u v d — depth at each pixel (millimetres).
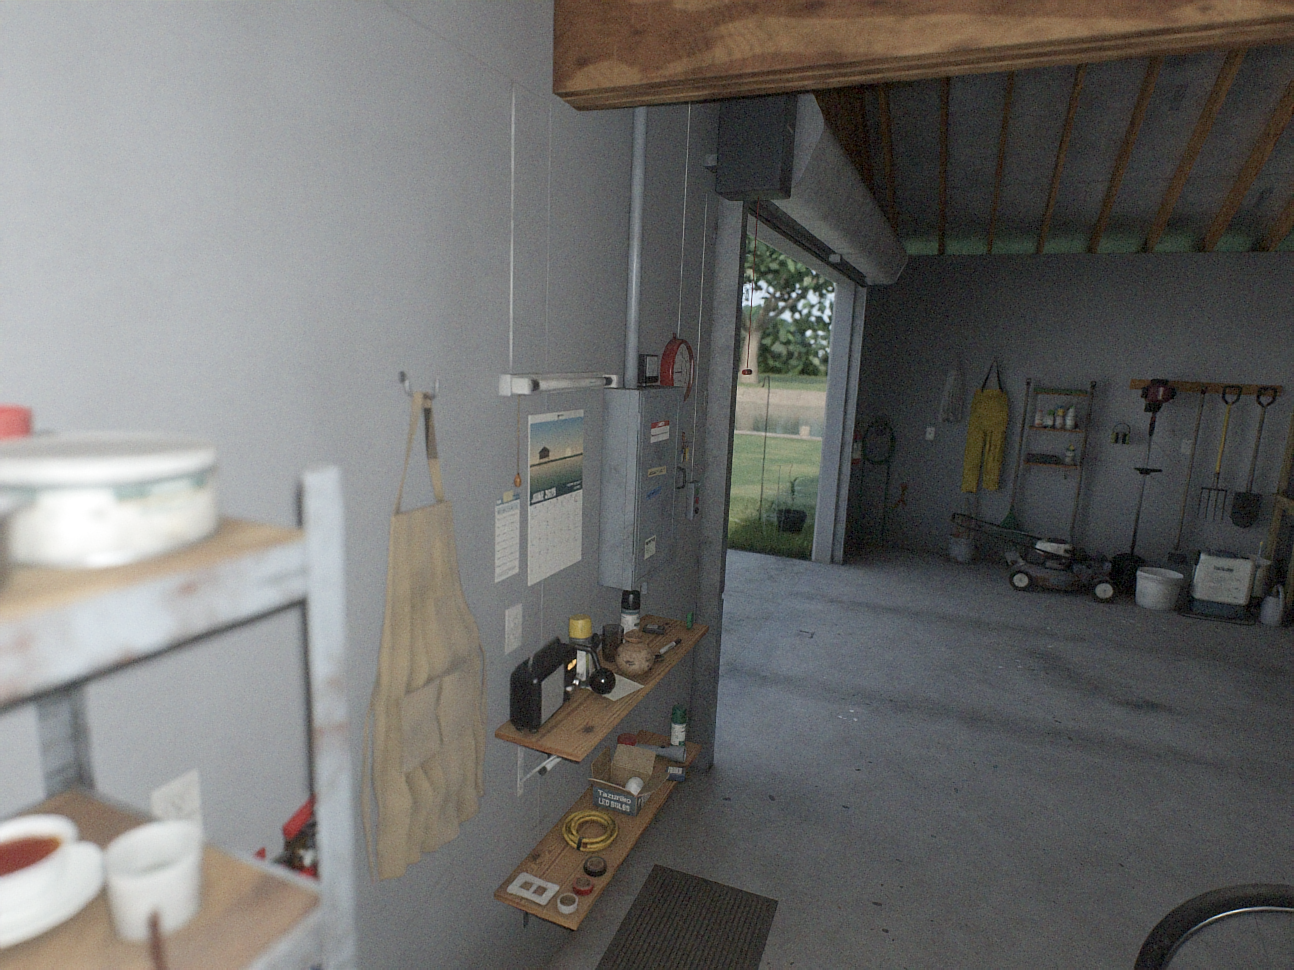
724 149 2684
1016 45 1411
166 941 703
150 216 964
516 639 1900
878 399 7297
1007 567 6891
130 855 743
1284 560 5999
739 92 1717
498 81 1593
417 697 1433
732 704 4002
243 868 802
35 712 903
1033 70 5031
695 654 3286
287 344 1177
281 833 1273
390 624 1385
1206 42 1362
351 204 1264
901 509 7364
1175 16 1303
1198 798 3301
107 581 544
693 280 2796
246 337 1109
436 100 1426
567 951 2329
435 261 1473
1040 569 6232
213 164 1034
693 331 2855
